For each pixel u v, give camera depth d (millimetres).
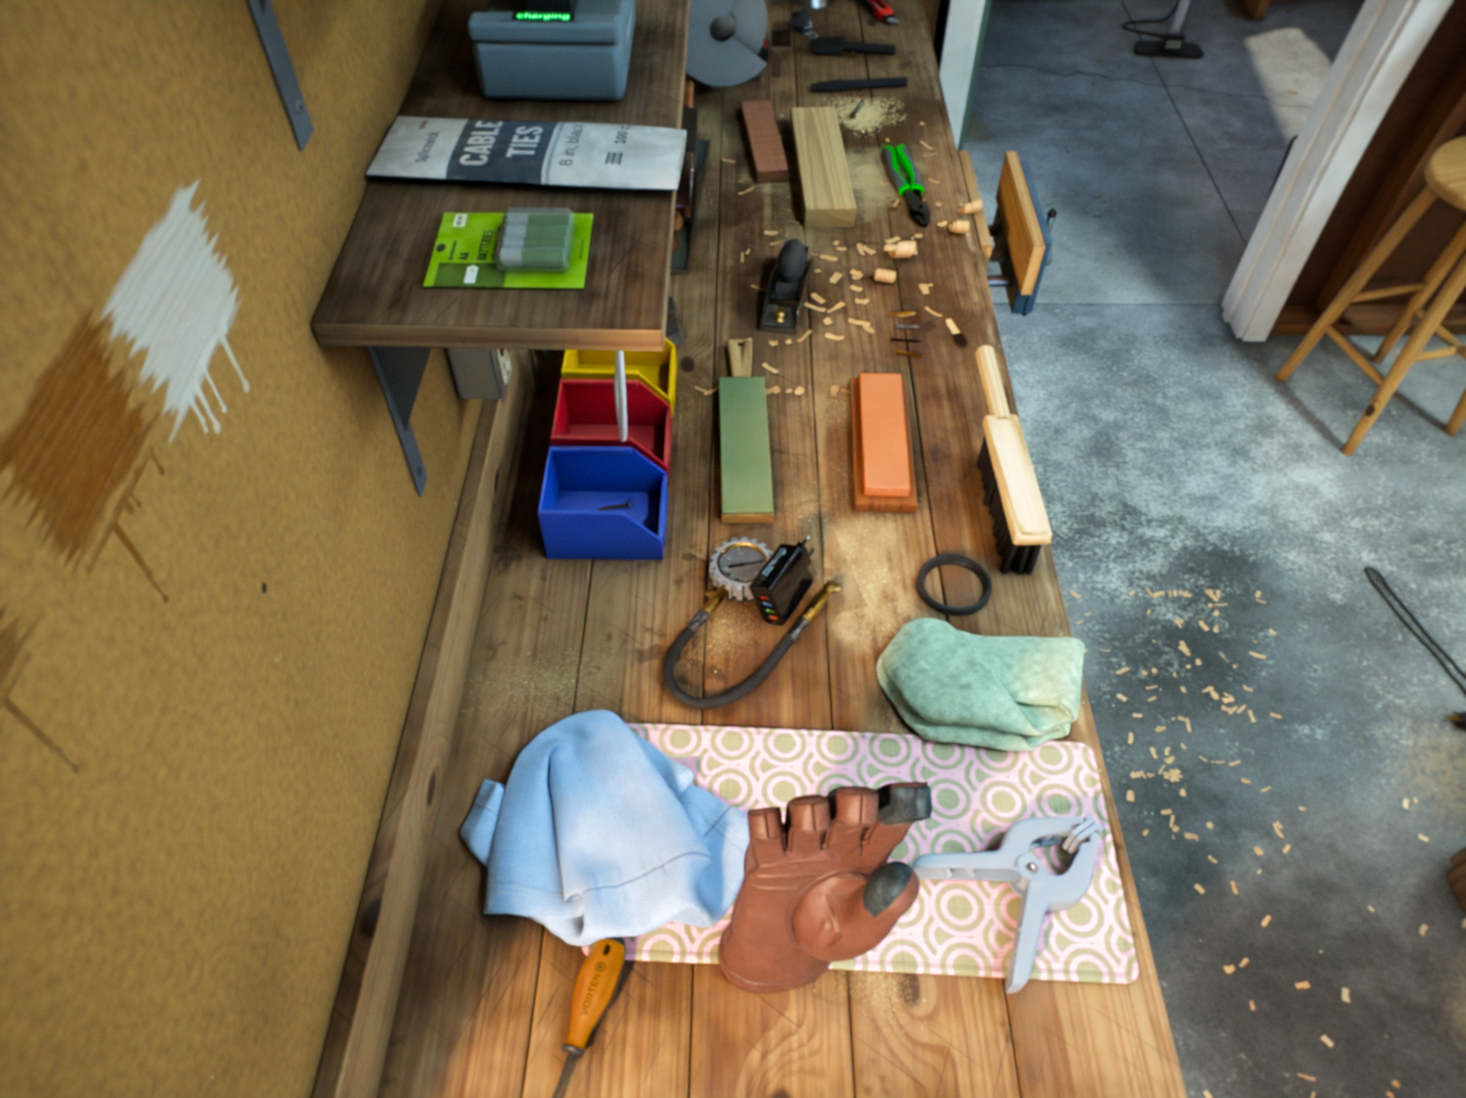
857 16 2007
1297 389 2725
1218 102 3680
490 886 893
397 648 892
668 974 866
